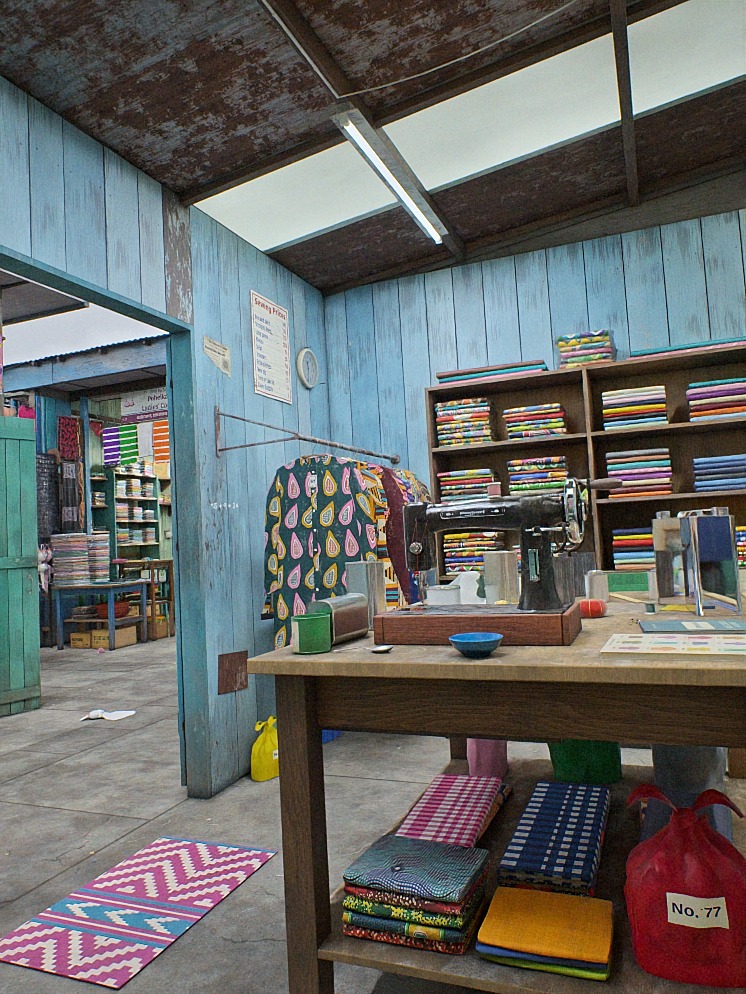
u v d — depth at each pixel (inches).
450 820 74.04
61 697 212.94
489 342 162.80
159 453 327.40
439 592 81.51
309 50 92.26
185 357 126.38
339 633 60.75
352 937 56.36
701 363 141.23
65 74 94.68
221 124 109.89
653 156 140.99
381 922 55.13
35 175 96.01
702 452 144.50
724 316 144.41
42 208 96.70
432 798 80.45
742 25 106.94
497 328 162.23
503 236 162.35
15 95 93.90
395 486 142.83
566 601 81.29
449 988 67.13
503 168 136.79
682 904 48.51
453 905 53.24
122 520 371.79
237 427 138.02
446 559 152.32
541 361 146.37
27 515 200.35
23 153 94.39
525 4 95.70
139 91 100.51
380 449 172.01
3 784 134.50
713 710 46.96
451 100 113.61
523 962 51.10
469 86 107.42
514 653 52.60
